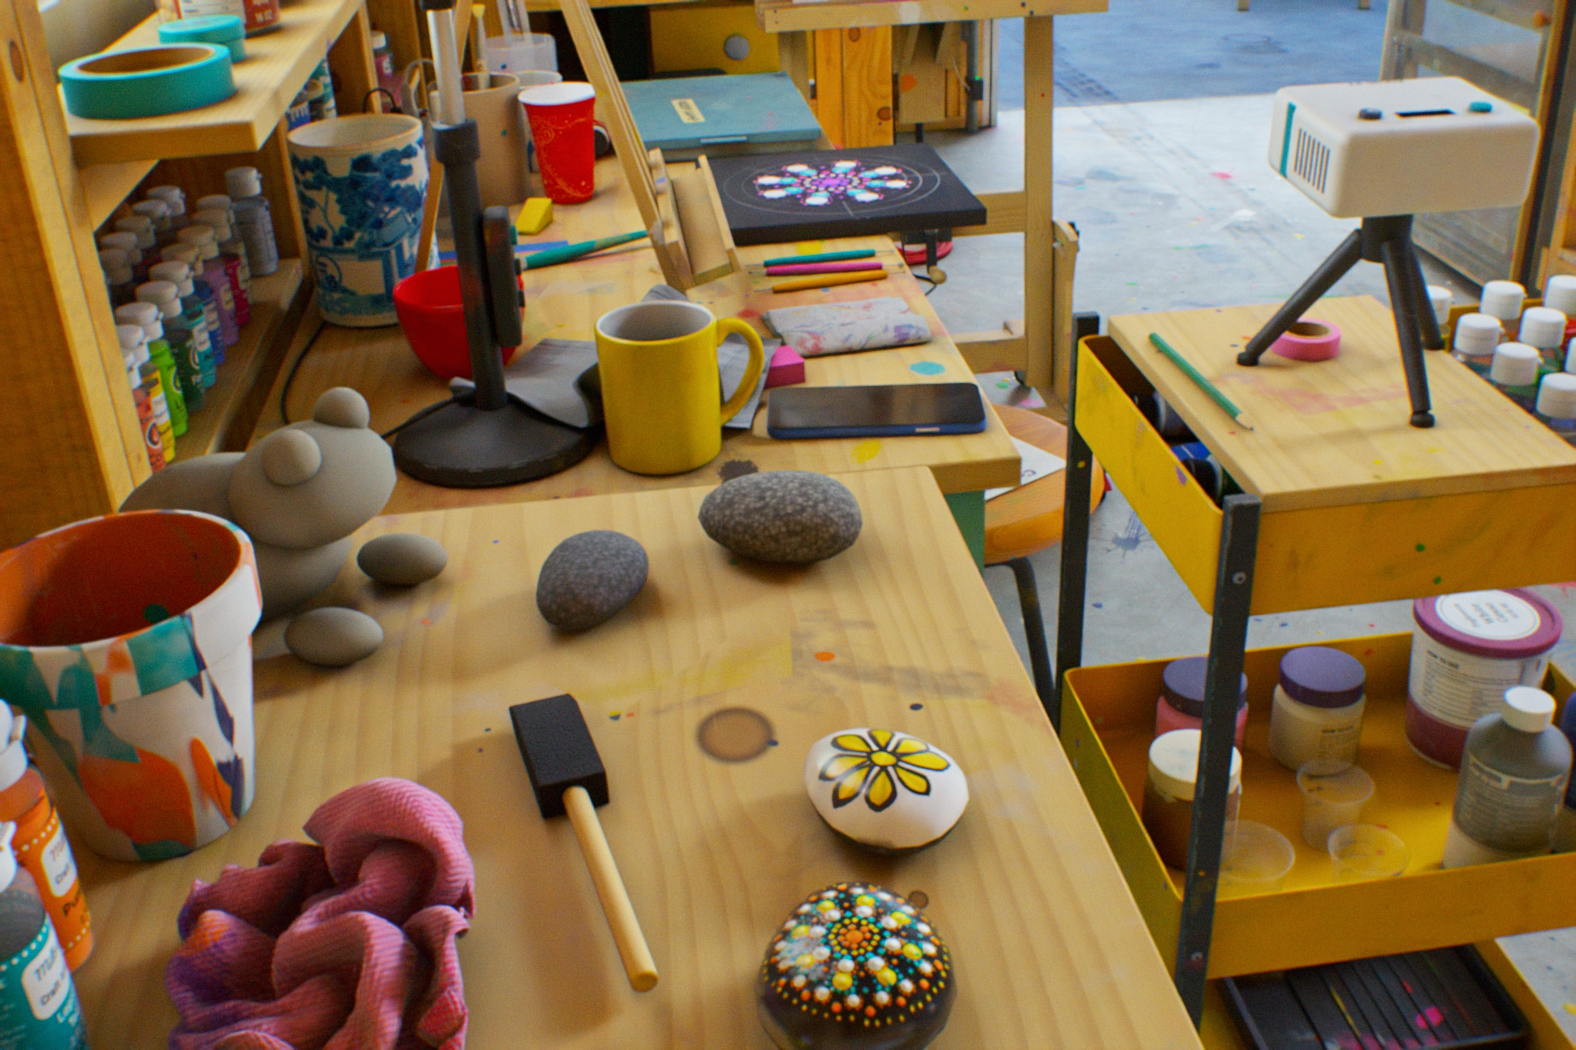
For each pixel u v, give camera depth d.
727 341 1.209
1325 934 1.096
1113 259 3.713
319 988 0.462
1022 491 1.461
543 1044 0.469
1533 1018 1.379
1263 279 3.551
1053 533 1.414
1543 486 0.944
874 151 1.674
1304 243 3.766
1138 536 2.509
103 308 0.888
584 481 1.036
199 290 1.203
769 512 0.705
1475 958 1.460
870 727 0.606
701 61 3.726
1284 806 1.265
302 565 0.664
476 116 1.559
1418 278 1.048
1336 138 0.933
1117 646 2.227
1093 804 1.262
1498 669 1.231
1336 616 2.273
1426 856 1.203
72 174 0.855
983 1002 0.477
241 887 0.499
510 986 0.491
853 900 0.478
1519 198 0.957
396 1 2.528
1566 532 0.962
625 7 4.119
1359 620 2.260
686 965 0.496
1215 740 0.986
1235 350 1.115
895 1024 0.441
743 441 1.081
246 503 0.637
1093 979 0.483
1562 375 1.027
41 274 0.814
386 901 0.485
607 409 1.033
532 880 0.535
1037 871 0.529
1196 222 3.942
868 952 0.457
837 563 0.721
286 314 1.481
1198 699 1.258
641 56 4.182
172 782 0.533
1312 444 0.975
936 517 0.757
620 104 1.226
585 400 1.056
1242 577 0.929
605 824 0.560
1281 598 0.958
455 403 1.117
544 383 1.136
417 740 0.611
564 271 1.420
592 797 0.567
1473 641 1.229
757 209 1.502
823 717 0.614
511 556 0.740
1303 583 0.955
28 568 0.554
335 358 1.253
